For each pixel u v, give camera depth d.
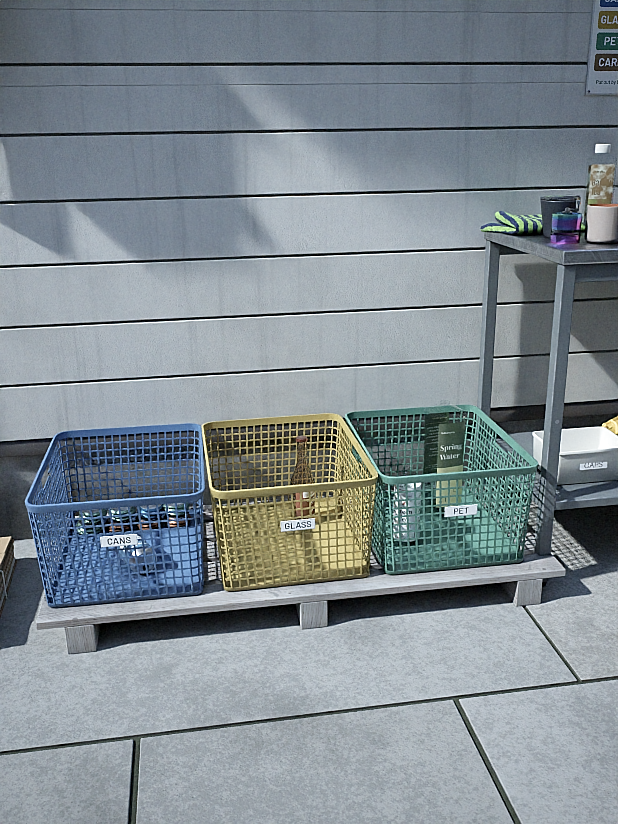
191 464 2.212
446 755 1.417
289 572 1.779
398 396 2.239
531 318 2.229
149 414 2.140
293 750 1.434
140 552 1.821
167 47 1.870
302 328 2.134
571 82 2.045
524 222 1.908
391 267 2.120
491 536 1.994
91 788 1.357
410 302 2.159
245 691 1.587
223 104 1.928
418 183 2.062
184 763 1.409
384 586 1.787
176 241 2.011
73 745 1.461
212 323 2.091
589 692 1.570
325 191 2.031
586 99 2.064
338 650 1.709
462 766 1.392
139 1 1.831
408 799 1.325
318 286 2.105
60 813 1.308
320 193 2.039
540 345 2.260
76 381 2.090
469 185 2.085
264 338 2.126
